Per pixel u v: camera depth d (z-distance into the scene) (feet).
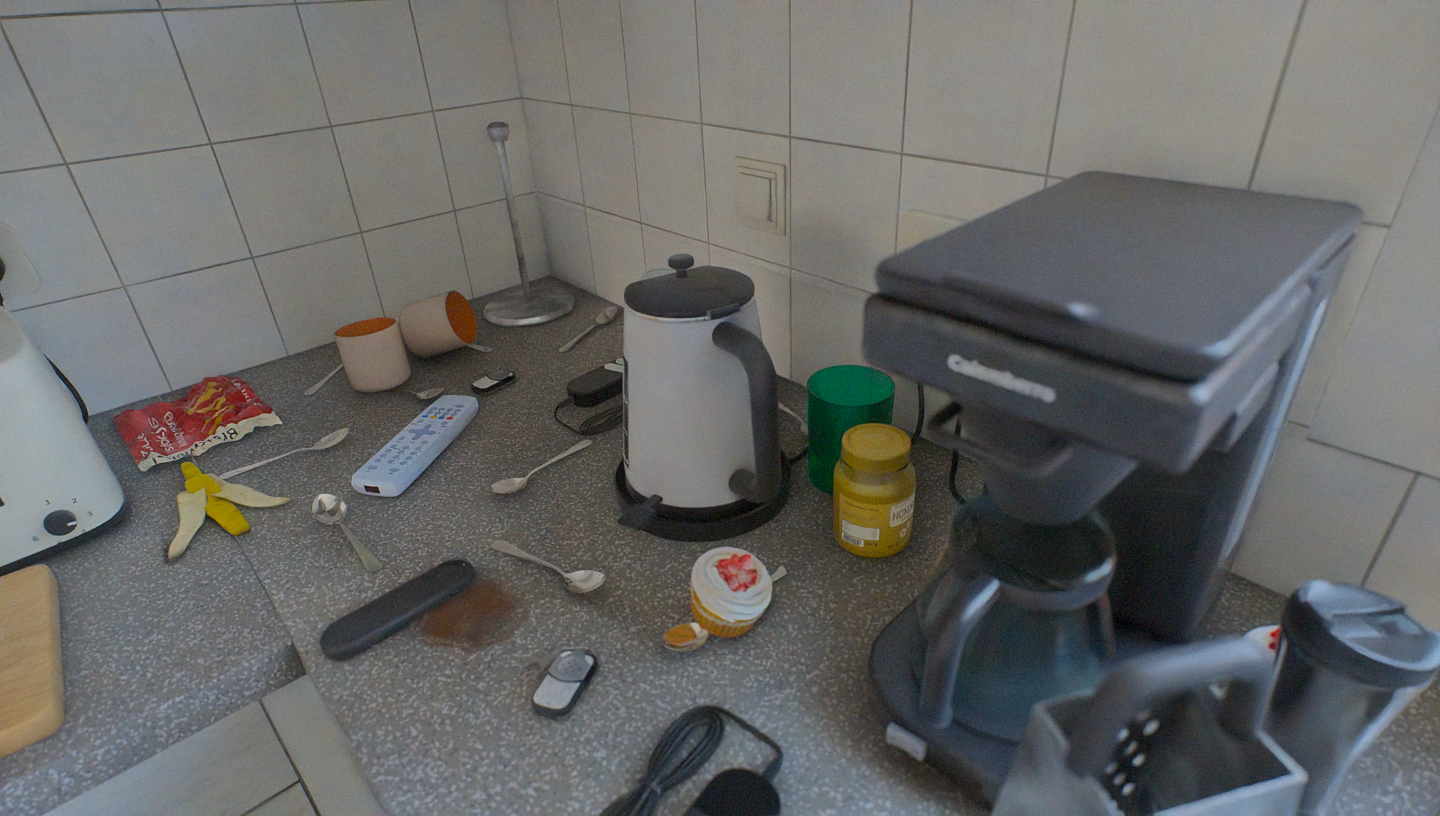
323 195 3.557
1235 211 1.469
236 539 2.461
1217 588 1.820
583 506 2.541
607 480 2.666
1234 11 1.672
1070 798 1.028
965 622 1.386
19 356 2.263
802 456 2.718
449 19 3.667
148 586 2.281
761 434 2.051
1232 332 1.014
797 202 2.844
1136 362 1.022
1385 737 1.676
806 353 3.110
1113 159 1.966
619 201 3.710
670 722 1.790
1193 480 1.585
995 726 1.593
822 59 2.525
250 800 2.285
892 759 1.680
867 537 2.200
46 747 1.801
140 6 2.912
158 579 2.307
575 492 2.612
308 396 3.318
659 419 2.235
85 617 2.177
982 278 1.221
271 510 2.593
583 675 1.869
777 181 2.853
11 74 2.745
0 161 2.800
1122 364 1.060
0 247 2.846
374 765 1.720
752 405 2.027
